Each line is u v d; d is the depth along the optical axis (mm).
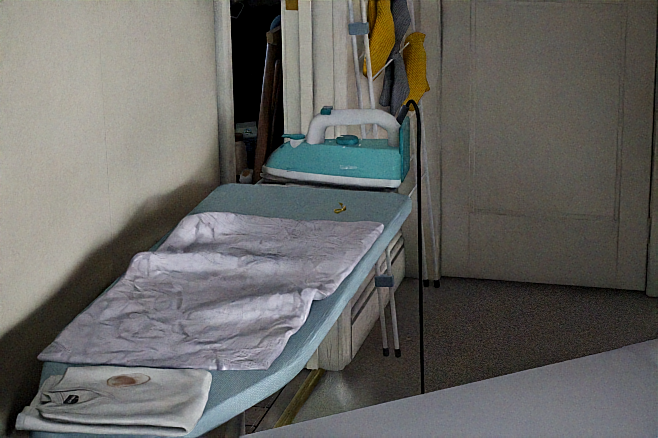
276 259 2555
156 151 2940
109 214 2743
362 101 4252
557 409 2063
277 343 2247
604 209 4819
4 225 2359
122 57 2754
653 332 4581
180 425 1991
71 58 2550
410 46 4659
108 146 2720
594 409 2061
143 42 2843
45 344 2525
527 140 4814
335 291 2456
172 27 2978
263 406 4163
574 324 4647
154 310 2382
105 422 2003
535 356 4436
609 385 2129
